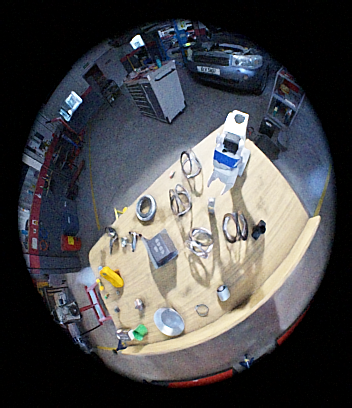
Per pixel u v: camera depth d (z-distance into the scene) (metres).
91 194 2.130
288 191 0.367
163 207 0.538
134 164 1.860
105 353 1.082
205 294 0.389
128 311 0.456
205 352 0.816
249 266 0.365
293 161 1.047
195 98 1.883
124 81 1.309
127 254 0.538
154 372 0.802
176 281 0.438
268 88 1.442
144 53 3.434
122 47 2.343
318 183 0.809
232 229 0.424
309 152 0.935
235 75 1.084
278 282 0.249
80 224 2.068
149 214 0.529
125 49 2.519
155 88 1.125
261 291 0.293
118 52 2.474
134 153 1.938
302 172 0.964
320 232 0.684
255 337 0.684
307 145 0.962
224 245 0.419
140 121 2.187
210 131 1.566
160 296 0.438
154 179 1.645
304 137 0.999
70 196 2.526
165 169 1.628
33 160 1.263
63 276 2.043
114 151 2.198
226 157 0.228
